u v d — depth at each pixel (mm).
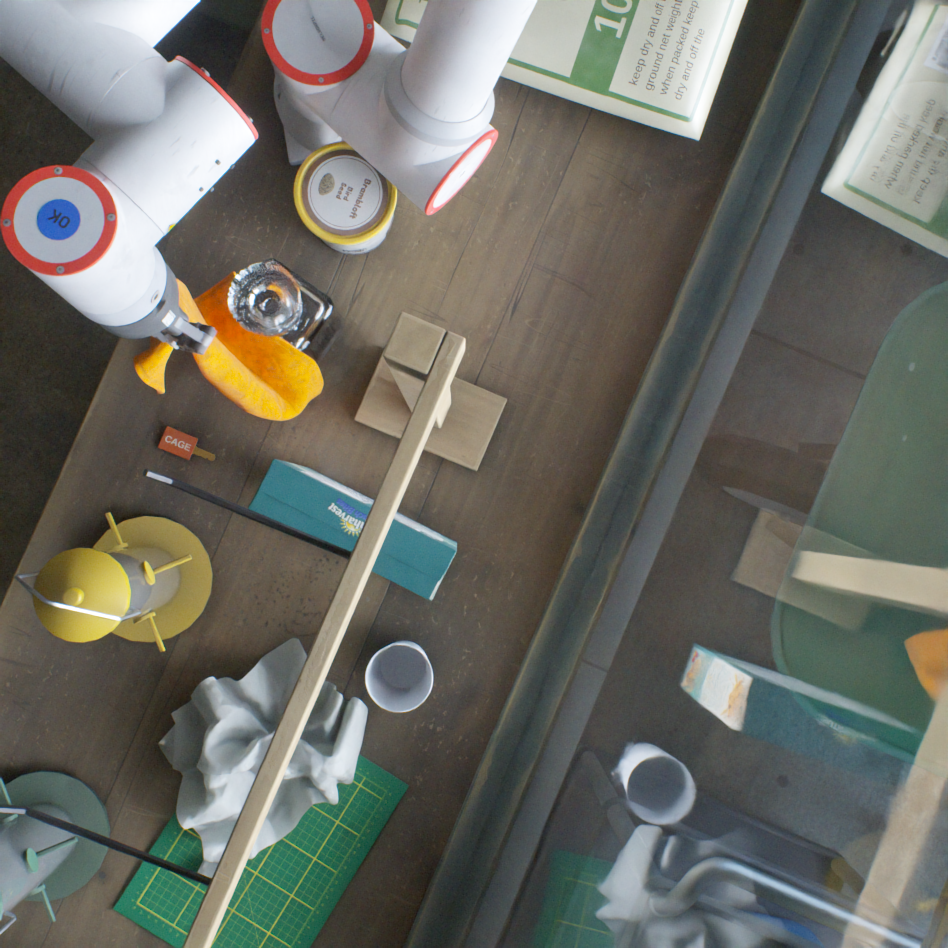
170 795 1525
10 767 1524
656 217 1555
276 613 1534
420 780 1530
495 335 1548
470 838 1481
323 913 1521
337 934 1523
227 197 1548
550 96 1558
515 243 1552
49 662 1528
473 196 1553
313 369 1425
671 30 1471
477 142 1332
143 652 1530
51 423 2137
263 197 1549
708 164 1558
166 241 1545
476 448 1525
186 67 918
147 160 907
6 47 926
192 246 1546
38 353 2140
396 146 1325
